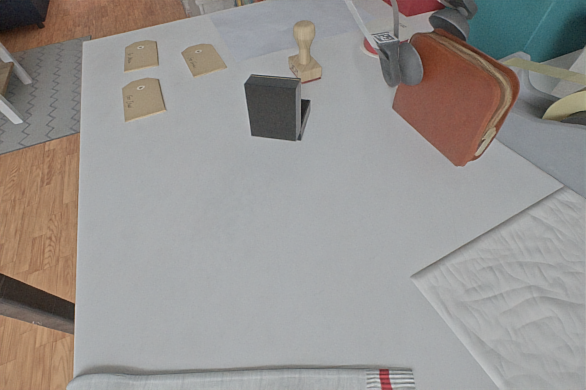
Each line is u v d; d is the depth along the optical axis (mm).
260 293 213
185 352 193
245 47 432
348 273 219
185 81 387
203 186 277
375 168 279
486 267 216
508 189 256
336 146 299
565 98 241
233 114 340
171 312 209
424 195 257
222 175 284
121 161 303
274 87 243
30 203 1252
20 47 2141
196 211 260
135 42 457
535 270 212
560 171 251
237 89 369
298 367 184
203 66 402
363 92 351
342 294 210
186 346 195
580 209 240
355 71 379
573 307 196
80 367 191
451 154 268
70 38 2185
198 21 494
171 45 449
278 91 244
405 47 247
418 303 203
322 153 294
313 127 318
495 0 344
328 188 268
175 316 207
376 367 182
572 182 246
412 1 443
